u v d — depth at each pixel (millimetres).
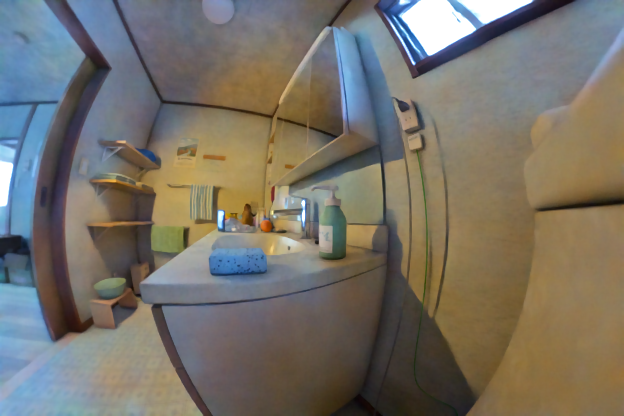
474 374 106
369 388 316
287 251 642
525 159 102
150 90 740
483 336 126
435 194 270
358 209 470
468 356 134
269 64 1003
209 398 107
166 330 107
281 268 259
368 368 349
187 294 136
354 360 305
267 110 1758
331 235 326
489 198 166
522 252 107
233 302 174
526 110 81
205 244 393
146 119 854
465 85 167
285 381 192
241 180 1701
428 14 204
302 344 223
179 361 104
